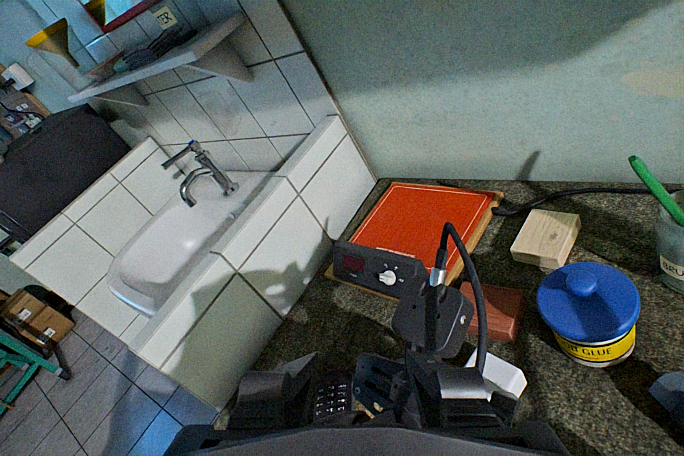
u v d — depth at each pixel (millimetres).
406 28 538
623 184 529
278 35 655
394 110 653
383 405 367
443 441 145
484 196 609
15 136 2111
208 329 561
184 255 1139
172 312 525
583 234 506
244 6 648
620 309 359
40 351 2648
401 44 559
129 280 1003
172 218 1122
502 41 485
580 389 392
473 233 574
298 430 149
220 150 1052
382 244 638
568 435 371
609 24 417
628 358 392
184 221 1132
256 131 897
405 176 757
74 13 937
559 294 393
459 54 526
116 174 1154
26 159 1106
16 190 1095
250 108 845
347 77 654
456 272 543
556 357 422
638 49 419
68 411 2079
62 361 2439
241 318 598
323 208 701
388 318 552
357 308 589
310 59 659
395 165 749
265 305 627
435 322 300
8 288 2797
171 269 1115
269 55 700
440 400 185
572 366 409
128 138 1355
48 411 2157
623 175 529
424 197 670
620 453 346
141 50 726
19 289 2608
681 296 408
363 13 555
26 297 2509
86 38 993
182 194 918
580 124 509
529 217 533
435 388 193
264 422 174
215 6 682
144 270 1070
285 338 613
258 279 615
